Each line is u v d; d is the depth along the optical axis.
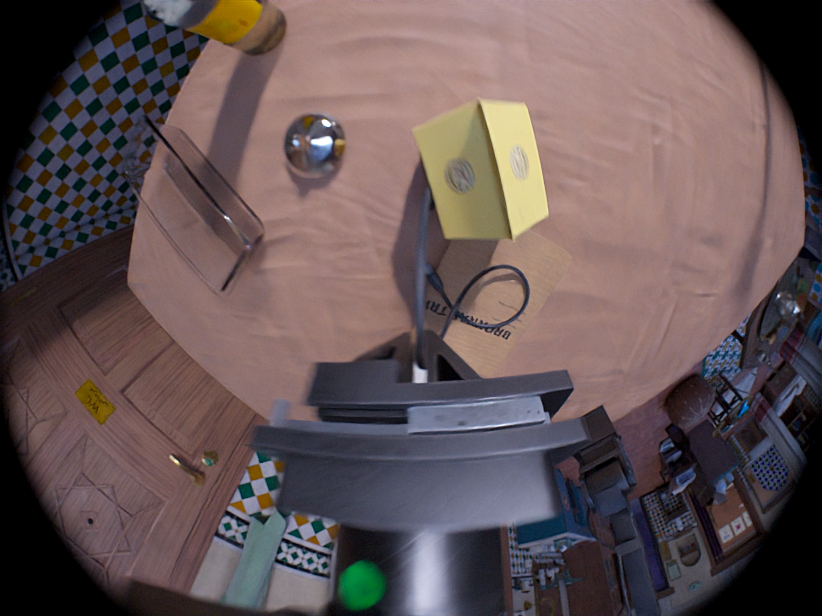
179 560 0.323
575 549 1.861
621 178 0.222
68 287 0.408
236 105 0.215
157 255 0.328
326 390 0.077
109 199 0.588
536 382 0.071
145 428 0.504
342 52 0.188
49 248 0.342
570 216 0.255
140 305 0.683
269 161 0.252
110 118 0.351
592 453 0.357
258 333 0.384
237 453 0.721
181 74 0.489
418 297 0.113
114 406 0.442
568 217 0.256
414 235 0.286
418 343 0.120
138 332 0.638
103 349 0.485
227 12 0.093
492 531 0.055
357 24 0.170
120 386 0.492
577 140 0.212
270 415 0.508
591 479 0.304
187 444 0.606
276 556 0.567
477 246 0.280
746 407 1.021
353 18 0.166
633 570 0.156
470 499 0.053
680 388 1.446
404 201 0.268
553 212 0.256
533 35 0.160
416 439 0.063
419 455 0.060
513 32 0.163
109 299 0.566
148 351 0.642
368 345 0.370
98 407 0.389
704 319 0.291
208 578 0.347
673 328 0.308
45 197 0.249
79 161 0.330
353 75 0.202
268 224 0.291
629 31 0.126
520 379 0.073
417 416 0.071
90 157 0.370
